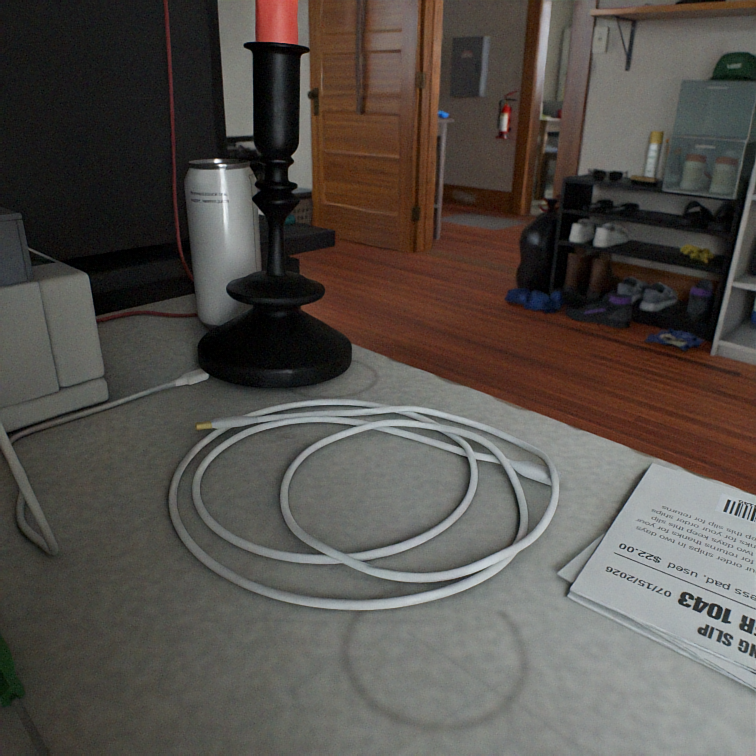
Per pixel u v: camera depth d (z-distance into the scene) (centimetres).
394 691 24.8
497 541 33.3
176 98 71.2
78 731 22.8
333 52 395.8
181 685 24.8
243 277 53.8
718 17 258.2
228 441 41.6
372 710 24.0
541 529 33.2
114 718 23.4
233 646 26.7
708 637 26.8
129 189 70.4
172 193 74.3
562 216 298.1
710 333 265.3
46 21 59.6
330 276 352.0
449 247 424.0
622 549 32.1
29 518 34.3
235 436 42.1
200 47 71.5
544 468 38.3
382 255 399.7
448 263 383.6
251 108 483.0
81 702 24.0
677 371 237.6
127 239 71.9
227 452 41.1
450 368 236.4
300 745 22.6
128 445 41.7
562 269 313.4
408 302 310.4
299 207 444.3
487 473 39.4
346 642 27.0
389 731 23.2
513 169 532.9
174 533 33.5
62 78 62.1
